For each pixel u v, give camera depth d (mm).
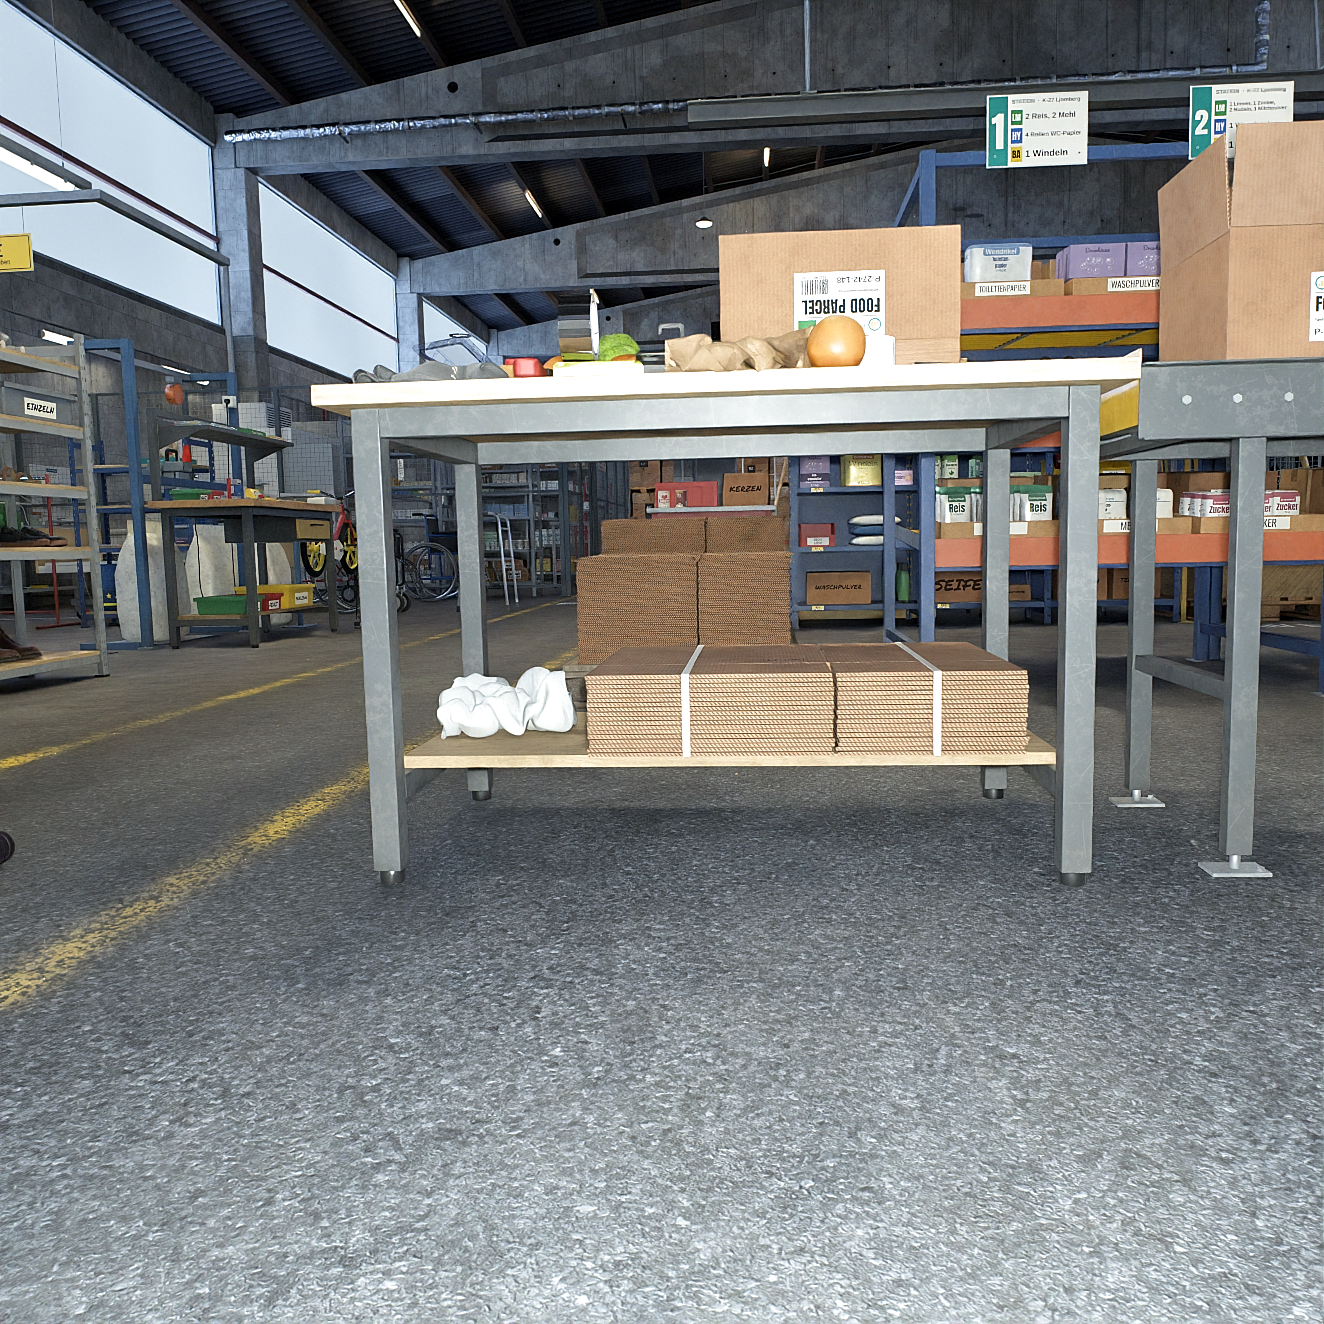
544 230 25948
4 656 4351
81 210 13720
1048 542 3554
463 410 1664
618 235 25246
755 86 16396
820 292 1835
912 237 1815
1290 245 1692
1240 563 1661
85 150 13810
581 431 1656
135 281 14915
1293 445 2067
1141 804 2148
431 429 1671
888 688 1738
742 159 23726
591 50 16477
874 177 24655
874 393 1612
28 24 12722
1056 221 24443
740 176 24790
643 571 3600
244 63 15323
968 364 1549
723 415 1633
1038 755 1749
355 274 23180
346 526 8229
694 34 16385
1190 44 15845
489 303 31493
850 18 16183
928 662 1844
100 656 4872
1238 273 1703
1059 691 1666
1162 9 15824
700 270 25120
